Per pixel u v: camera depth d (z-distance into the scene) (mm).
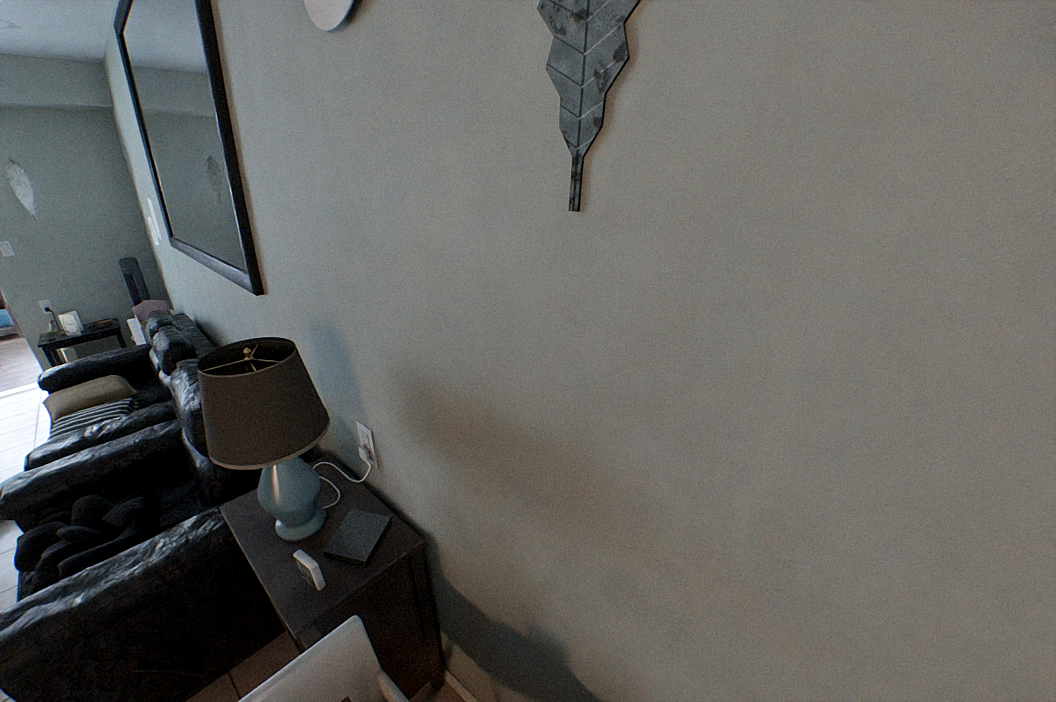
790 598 380
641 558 503
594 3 310
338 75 584
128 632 906
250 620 1196
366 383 868
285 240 931
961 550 268
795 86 250
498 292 513
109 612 847
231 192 1022
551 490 575
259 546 846
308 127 694
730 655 455
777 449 345
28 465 1268
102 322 2954
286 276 1000
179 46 1033
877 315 264
